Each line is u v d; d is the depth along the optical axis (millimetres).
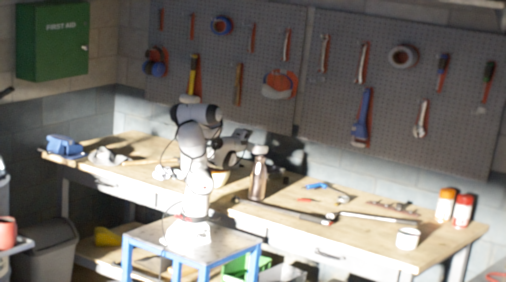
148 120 5245
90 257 4926
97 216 5578
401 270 3784
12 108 4780
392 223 4077
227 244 3976
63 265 4844
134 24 5109
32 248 4633
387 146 4311
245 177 4593
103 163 4675
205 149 3849
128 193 4598
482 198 4114
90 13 4990
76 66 4821
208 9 4735
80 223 5479
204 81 4882
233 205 4193
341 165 4525
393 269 3759
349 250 3799
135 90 5243
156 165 4705
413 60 4059
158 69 4970
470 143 4051
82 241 5131
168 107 5123
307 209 4193
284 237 4063
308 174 4662
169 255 3895
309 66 4454
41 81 4666
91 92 5192
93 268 4942
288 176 4644
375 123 4316
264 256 4991
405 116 4210
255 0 4542
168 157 4848
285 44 4480
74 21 4707
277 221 4027
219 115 3827
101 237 5047
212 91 4867
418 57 4091
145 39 5090
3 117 4753
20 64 4675
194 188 3821
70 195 5333
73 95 5091
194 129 3788
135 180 4463
